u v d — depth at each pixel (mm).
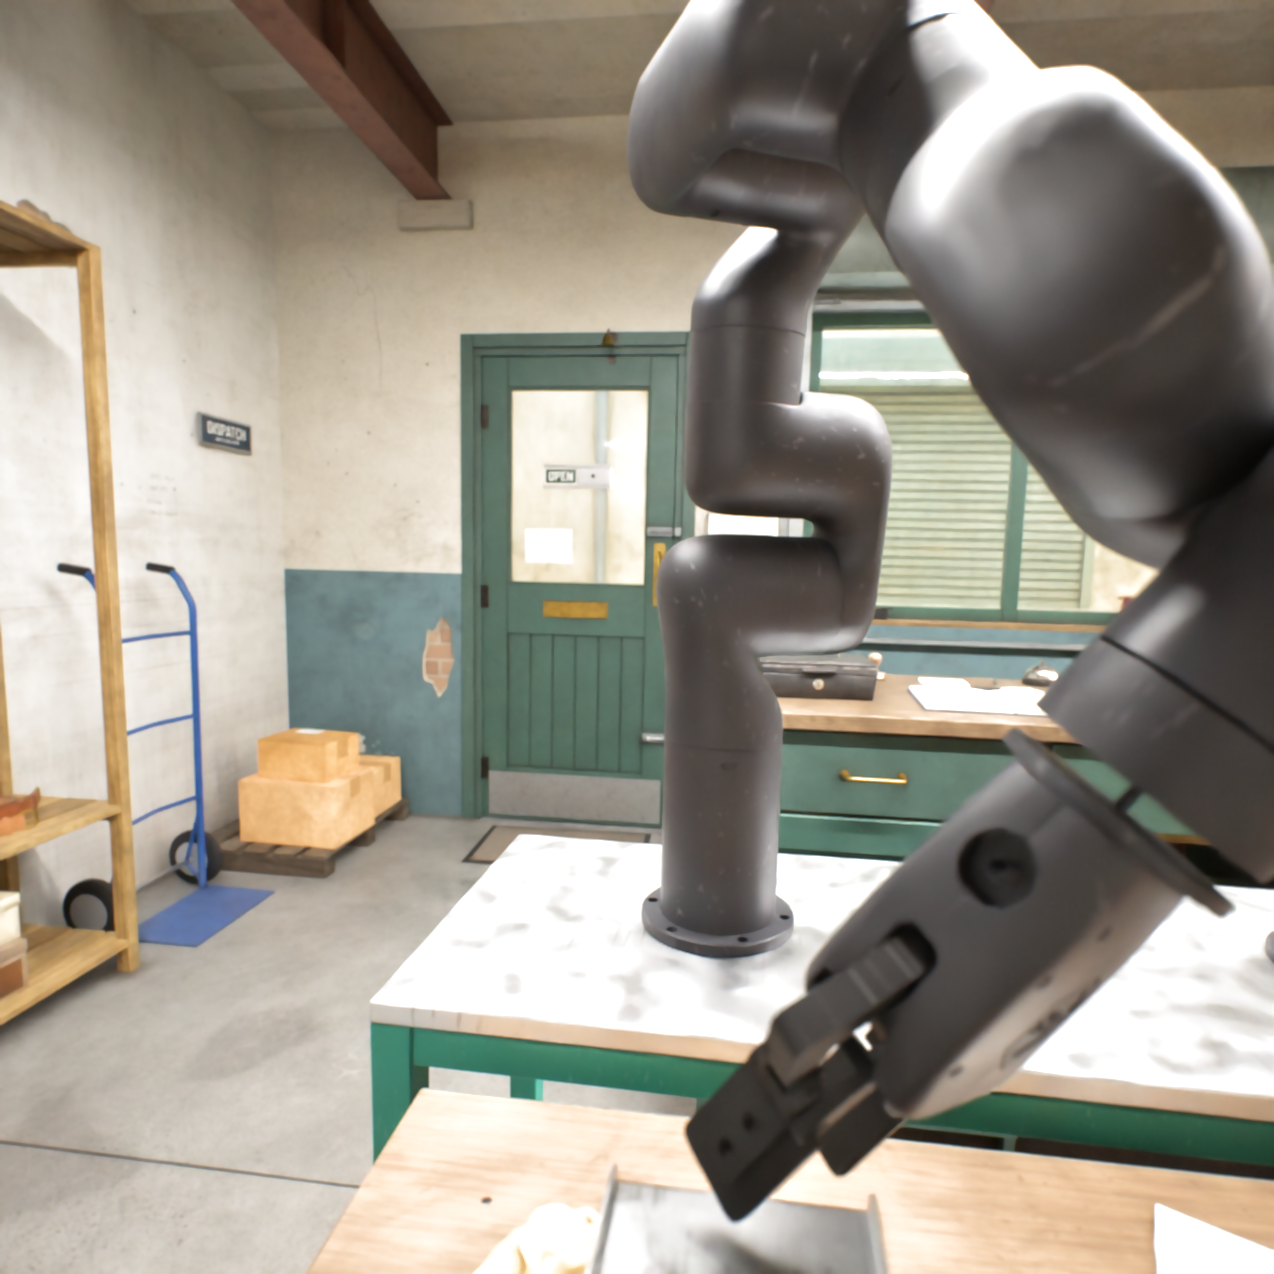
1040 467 254
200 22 2739
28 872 2408
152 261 2804
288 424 3583
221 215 3151
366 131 2818
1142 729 210
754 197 487
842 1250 252
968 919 214
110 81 2597
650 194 483
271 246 3478
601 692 3554
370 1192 415
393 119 2957
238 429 3260
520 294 3388
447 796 3690
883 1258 242
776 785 620
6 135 2250
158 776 2927
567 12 2643
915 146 325
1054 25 2653
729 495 576
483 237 3381
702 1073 502
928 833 1545
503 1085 1832
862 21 354
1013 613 3403
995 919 210
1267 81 2930
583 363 3390
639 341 3335
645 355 3366
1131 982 574
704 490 581
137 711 2814
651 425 3384
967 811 227
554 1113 477
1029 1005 211
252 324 3368
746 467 563
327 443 3570
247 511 3382
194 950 2411
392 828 3512
